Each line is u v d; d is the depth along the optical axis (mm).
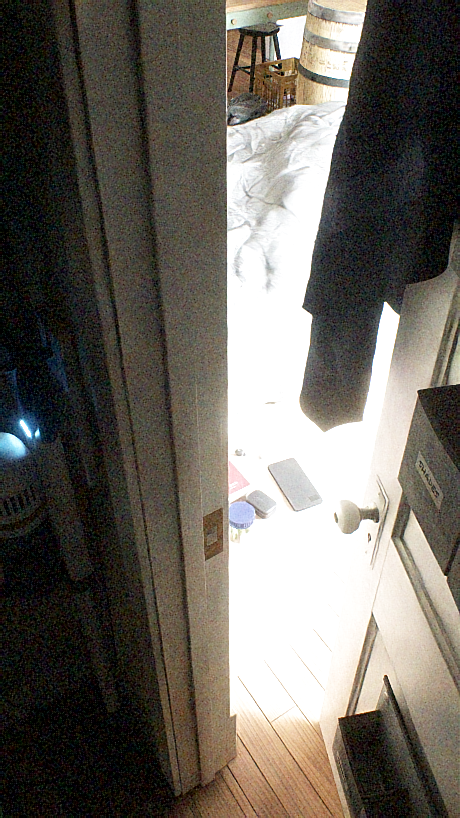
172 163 596
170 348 722
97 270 635
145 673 1268
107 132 559
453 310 729
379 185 702
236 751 1643
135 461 821
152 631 1076
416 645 950
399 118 657
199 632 1132
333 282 793
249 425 1695
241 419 1673
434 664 893
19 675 1620
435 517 638
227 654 1280
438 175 636
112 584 1307
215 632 1189
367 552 1105
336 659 1421
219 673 1297
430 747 946
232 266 2106
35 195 756
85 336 739
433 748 935
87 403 920
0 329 880
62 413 989
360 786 1058
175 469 849
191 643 1139
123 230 620
